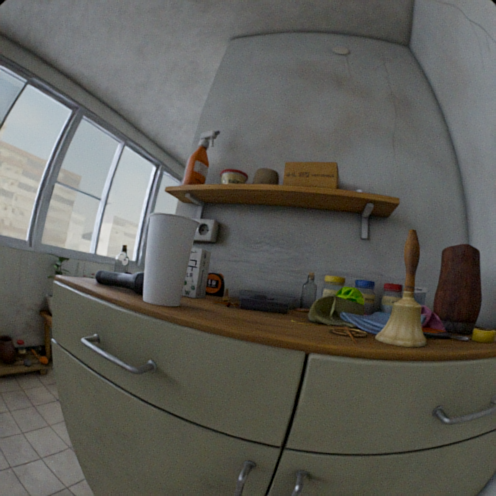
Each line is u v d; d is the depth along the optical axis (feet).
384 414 0.659
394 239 2.087
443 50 1.104
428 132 2.000
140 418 0.956
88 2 1.124
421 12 0.921
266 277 2.428
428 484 0.463
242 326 0.989
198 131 2.904
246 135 2.680
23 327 3.693
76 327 1.149
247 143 2.662
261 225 2.501
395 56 2.145
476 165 1.435
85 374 1.103
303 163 2.042
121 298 1.116
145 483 0.919
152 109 5.730
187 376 0.901
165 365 0.936
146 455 0.930
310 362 0.775
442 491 0.393
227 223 2.613
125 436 0.981
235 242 2.562
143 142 7.316
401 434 0.614
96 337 1.067
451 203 1.886
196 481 0.830
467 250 1.041
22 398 2.199
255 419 0.801
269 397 0.799
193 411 0.877
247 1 2.024
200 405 0.871
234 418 0.825
